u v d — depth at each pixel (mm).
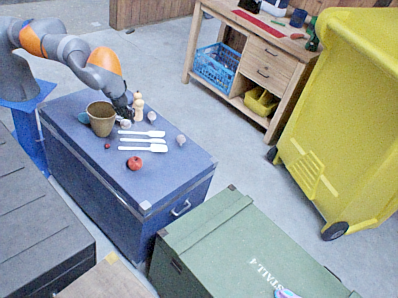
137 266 1875
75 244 1335
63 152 1883
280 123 2892
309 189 2321
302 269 1547
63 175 2059
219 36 3409
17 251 1265
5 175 1501
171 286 1663
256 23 2598
